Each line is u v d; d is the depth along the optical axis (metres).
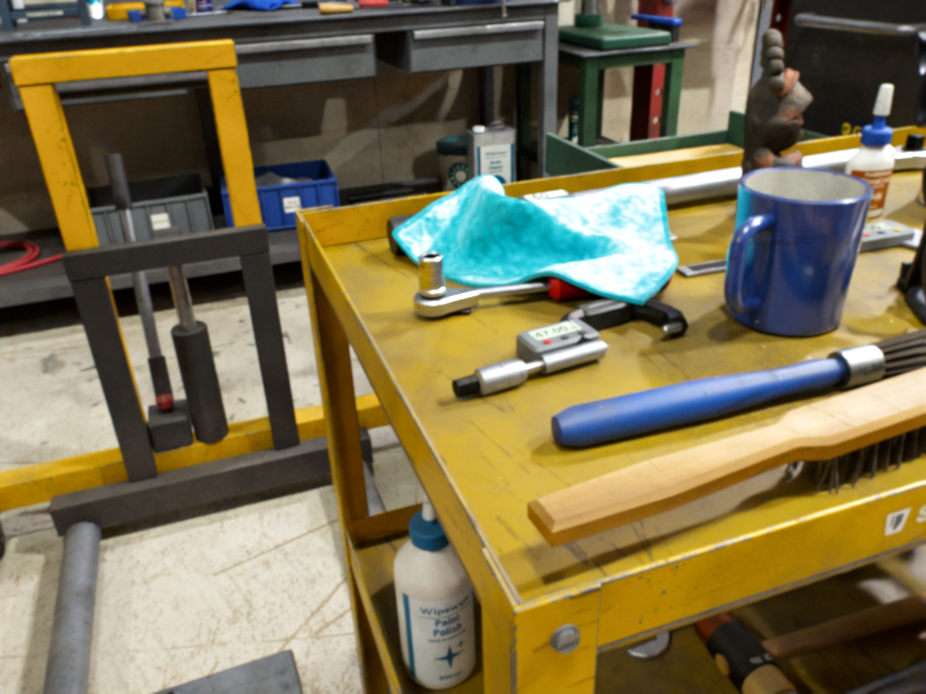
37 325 2.581
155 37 2.201
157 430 1.600
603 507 0.319
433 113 3.256
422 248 0.660
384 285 0.627
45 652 1.372
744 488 0.384
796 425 0.365
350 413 0.801
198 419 1.621
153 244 1.406
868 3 1.546
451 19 2.452
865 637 0.736
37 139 1.303
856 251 0.500
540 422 0.443
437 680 0.696
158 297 2.749
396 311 0.582
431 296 0.557
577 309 0.539
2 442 1.969
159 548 1.599
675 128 2.921
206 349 1.566
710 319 0.550
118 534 1.642
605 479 0.335
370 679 0.985
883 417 0.368
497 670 0.311
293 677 0.711
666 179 0.754
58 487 1.582
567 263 0.579
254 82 2.340
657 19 2.876
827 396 0.456
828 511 0.316
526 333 0.507
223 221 2.908
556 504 0.321
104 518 1.581
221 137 1.399
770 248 0.498
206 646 1.370
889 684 0.658
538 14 2.538
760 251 0.504
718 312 0.560
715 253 0.660
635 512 0.324
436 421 0.448
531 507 0.325
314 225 0.698
